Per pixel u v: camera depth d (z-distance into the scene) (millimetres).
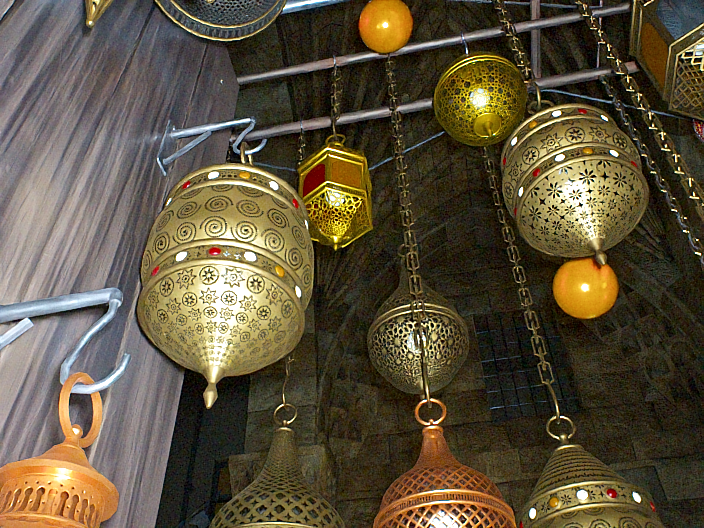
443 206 7973
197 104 883
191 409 10838
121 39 676
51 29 543
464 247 8368
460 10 7371
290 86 7487
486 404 6823
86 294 377
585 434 6407
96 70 611
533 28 1306
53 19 549
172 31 830
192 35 907
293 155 7321
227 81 1046
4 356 425
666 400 6493
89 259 548
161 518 9592
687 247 6295
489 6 7253
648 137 6945
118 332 578
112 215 599
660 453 6104
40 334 467
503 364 8775
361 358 7241
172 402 665
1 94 464
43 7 536
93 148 584
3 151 456
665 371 6718
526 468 6244
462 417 6769
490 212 7727
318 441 6064
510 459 6303
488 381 8798
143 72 719
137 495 568
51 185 509
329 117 1435
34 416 446
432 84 7541
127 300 603
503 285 7896
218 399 10876
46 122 515
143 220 663
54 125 526
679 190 6277
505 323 7793
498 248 8318
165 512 9646
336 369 6865
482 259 8239
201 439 10400
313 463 5747
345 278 7264
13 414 426
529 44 7446
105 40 639
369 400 7090
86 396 513
